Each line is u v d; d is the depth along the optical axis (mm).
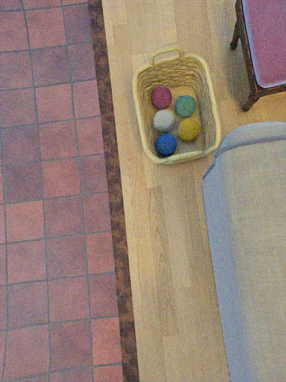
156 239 1035
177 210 1039
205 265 1009
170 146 979
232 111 1058
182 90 1073
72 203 1079
